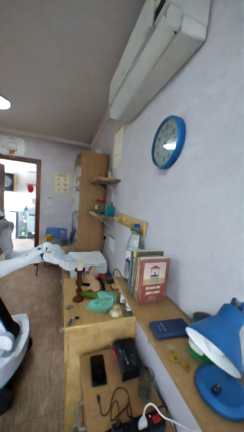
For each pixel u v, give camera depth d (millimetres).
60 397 1251
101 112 2109
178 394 724
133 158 1318
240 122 519
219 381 409
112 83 1248
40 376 1381
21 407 1173
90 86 1629
